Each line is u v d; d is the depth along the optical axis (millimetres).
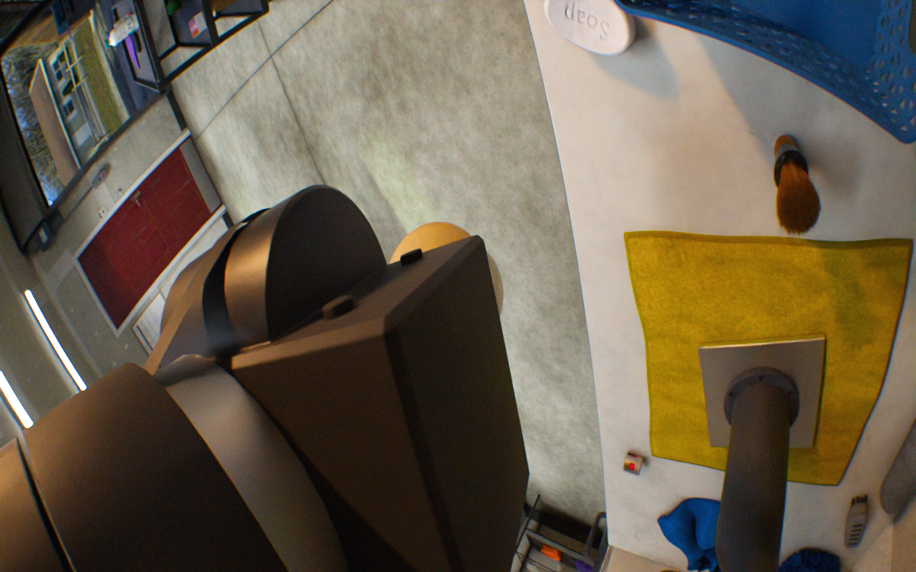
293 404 60
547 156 1477
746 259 351
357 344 53
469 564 61
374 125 1974
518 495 96
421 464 54
